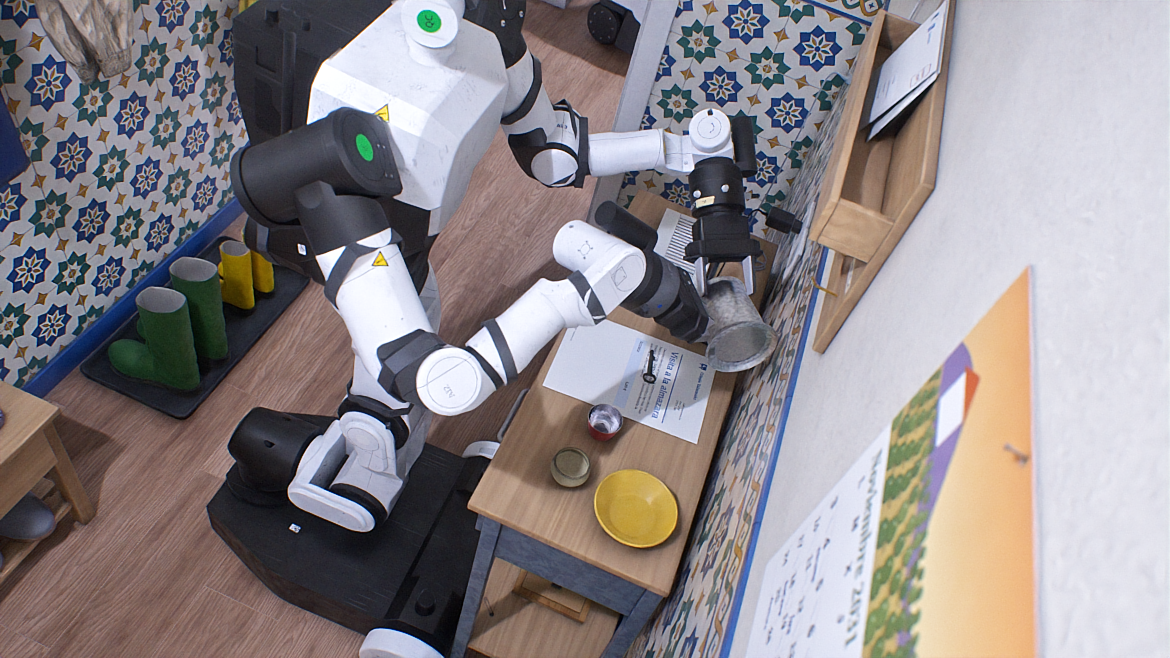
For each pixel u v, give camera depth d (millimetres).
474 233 2893
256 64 1026
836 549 629
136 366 2213
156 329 2036
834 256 1115
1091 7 591
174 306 2087
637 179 2655
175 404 2231
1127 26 514
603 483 1372
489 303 2698
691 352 1641
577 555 1324
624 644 1502
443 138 1012
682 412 1540
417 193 1051
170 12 2056
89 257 2136
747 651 751
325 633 1937
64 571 1908
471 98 1061
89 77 1750
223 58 2327
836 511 669
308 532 1907
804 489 817
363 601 1832
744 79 2304
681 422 1525
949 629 411
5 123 1528
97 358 2268
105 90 1956
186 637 1871
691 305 1174
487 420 2407
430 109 991
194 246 2546
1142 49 479
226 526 1877
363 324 939
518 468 1394
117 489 2056
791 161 2422
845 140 931
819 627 594
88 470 2072
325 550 1888
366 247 919
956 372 544
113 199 2134
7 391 1665
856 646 514
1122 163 444
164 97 2161
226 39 2305
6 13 1629
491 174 3114
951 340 587
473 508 1339
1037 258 501
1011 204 583
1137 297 375
